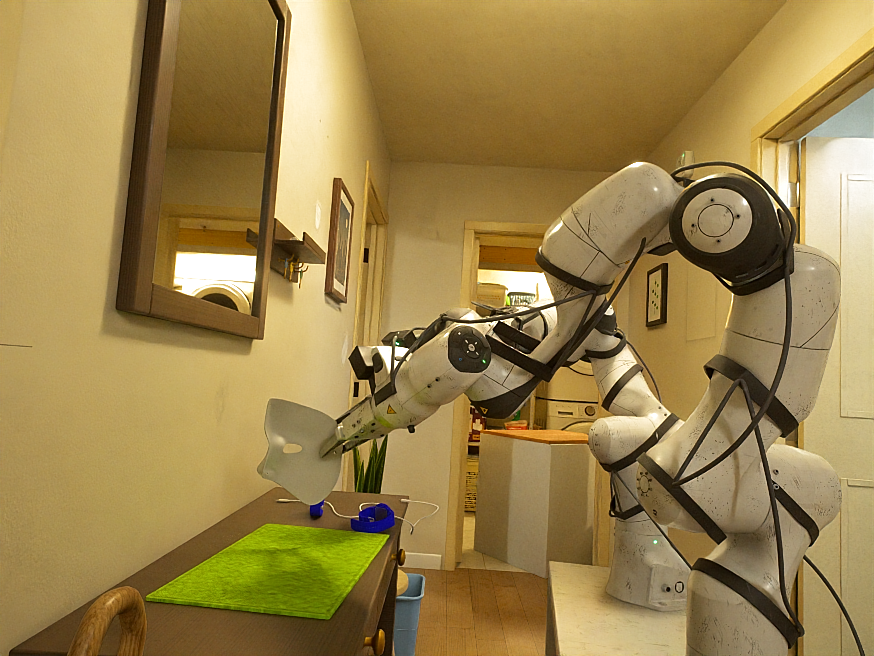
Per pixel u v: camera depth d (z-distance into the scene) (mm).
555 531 3553
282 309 1563
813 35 1886
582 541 3695
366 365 934
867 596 1964
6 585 624
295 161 1603
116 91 764
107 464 794
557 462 3583
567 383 5185
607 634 1110
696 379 2602
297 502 1378
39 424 657
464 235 3709
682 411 2735
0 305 591
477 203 3740
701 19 2181
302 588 822
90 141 717
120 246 793
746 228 626
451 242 3720
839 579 1974
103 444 782
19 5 593
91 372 746
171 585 804
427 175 3762
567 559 3608
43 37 629
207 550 979
